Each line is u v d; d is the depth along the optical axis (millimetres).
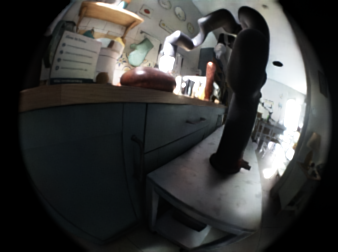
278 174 701
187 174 242
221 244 92
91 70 165
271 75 2552
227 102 4058
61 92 68
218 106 793
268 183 794
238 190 179
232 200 151
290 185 324
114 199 207
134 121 218
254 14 99
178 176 231
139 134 240
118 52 298
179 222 361
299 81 1309
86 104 122
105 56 259
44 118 54
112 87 138
